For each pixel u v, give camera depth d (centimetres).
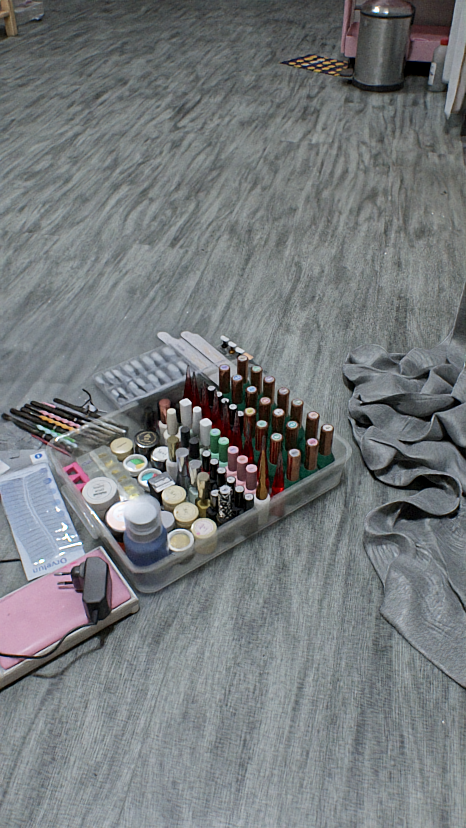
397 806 64.2
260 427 91.9
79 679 74.1
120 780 66.0
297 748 68.4
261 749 68.3
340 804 64.3
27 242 154.3
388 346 122.6
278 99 239.2
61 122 220.1
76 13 363.1
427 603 80.8
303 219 163.3
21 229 159.4
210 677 74.3
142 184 180.0
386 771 66.7
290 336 125.0
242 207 168.6
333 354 120.7
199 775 66.4
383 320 129.2
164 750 68.3
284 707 71.7
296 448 94.8
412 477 94.1
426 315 130.6
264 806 64.2
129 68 272.6
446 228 159.7
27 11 368.9
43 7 377.7
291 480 90.4
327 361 119.1
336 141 205.7
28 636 74.1
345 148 201.0
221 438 91.9
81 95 243.6
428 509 88.4
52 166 190.2
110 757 67.7
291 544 88.4
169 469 94.1
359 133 211.4
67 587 79.0
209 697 72.6
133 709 71.5
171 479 92.5
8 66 276.5
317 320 129.2
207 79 259.5
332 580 84.1
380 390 106.8
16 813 63.7
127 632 78.5
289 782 65.9
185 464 90.8
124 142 205.1
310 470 92.1
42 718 70.7
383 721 70.5
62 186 179.2
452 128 215.6
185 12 363.7
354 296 135.9
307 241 154.4
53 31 328.1
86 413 107.2
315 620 79.7
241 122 219.5
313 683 73.8
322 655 76.3
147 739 69.1
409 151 199.3
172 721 70.6
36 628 74.9
